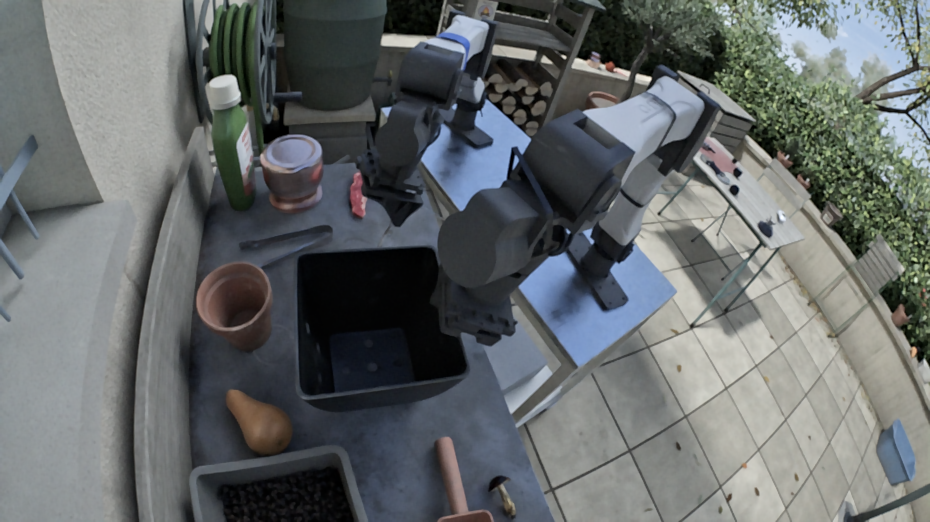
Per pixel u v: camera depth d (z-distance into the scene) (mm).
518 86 2273
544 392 727
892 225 2083
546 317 671
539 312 674
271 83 808
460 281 281
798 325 2287
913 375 1575
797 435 1598
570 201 288
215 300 458
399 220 610
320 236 665
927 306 1682
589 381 1571
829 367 2077
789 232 1594
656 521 1188
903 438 1522
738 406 1657
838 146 2445
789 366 1963
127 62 359
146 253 469
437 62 437
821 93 2566
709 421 1559
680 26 2156
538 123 2636
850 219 2422
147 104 456
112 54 309
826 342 2267
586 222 295
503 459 493
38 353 192
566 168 280
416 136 424
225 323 483
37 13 132
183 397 392
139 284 433
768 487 1349
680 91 365
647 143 324
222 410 420
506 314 381
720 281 2321
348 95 1767
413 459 462
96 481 180
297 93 868
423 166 877
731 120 2810
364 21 1490
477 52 607
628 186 545
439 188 843
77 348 224
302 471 380
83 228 298
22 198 244
